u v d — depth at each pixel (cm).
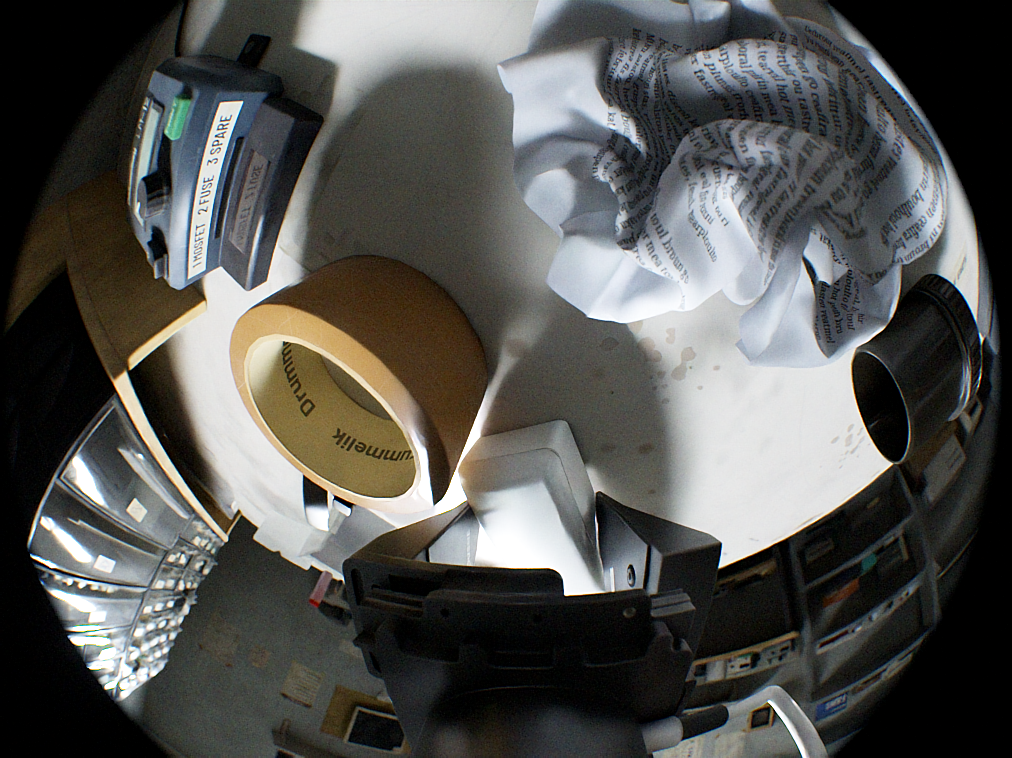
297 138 7.0
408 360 8.1
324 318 7.0
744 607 135.7
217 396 21.3
